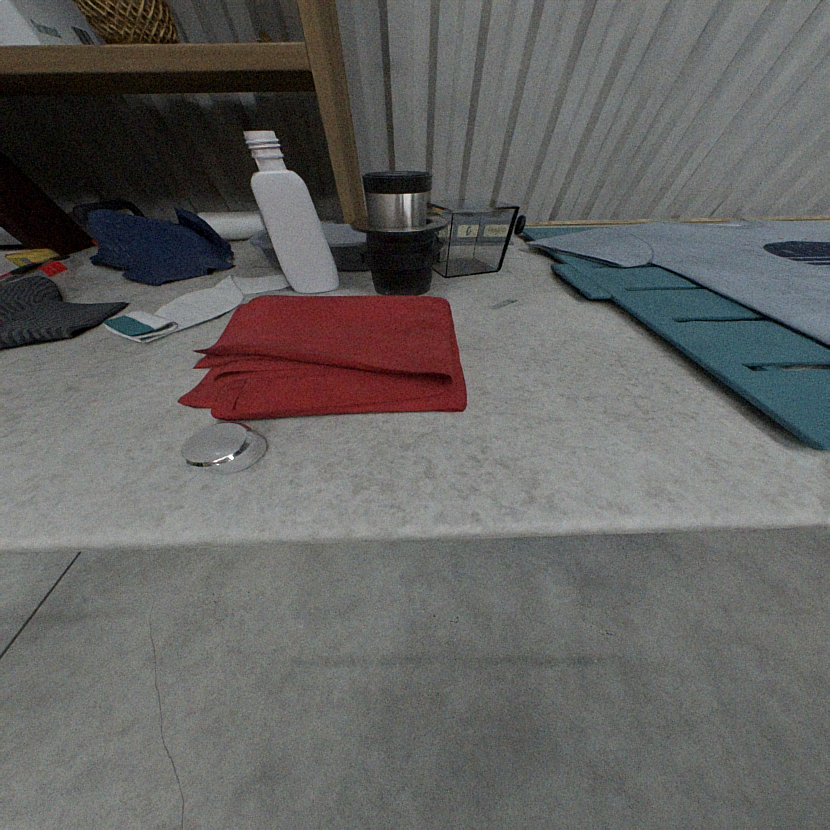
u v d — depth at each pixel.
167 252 0.339
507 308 0.260
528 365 0.195
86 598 0.655
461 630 0.605
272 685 0.547
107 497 0.126
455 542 0.737
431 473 0.133
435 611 0.630
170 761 0.482
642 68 0.381
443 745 0.491
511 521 0.116
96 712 0.524
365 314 0.216
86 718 0.519
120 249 0.331
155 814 0.444
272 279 0.314
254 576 0.685
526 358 0.201
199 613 0.632
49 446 0.147
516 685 0.544
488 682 0.547
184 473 0.135
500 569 0.690
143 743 0.496
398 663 0.568
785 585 0.659
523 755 0.482
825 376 0.168
